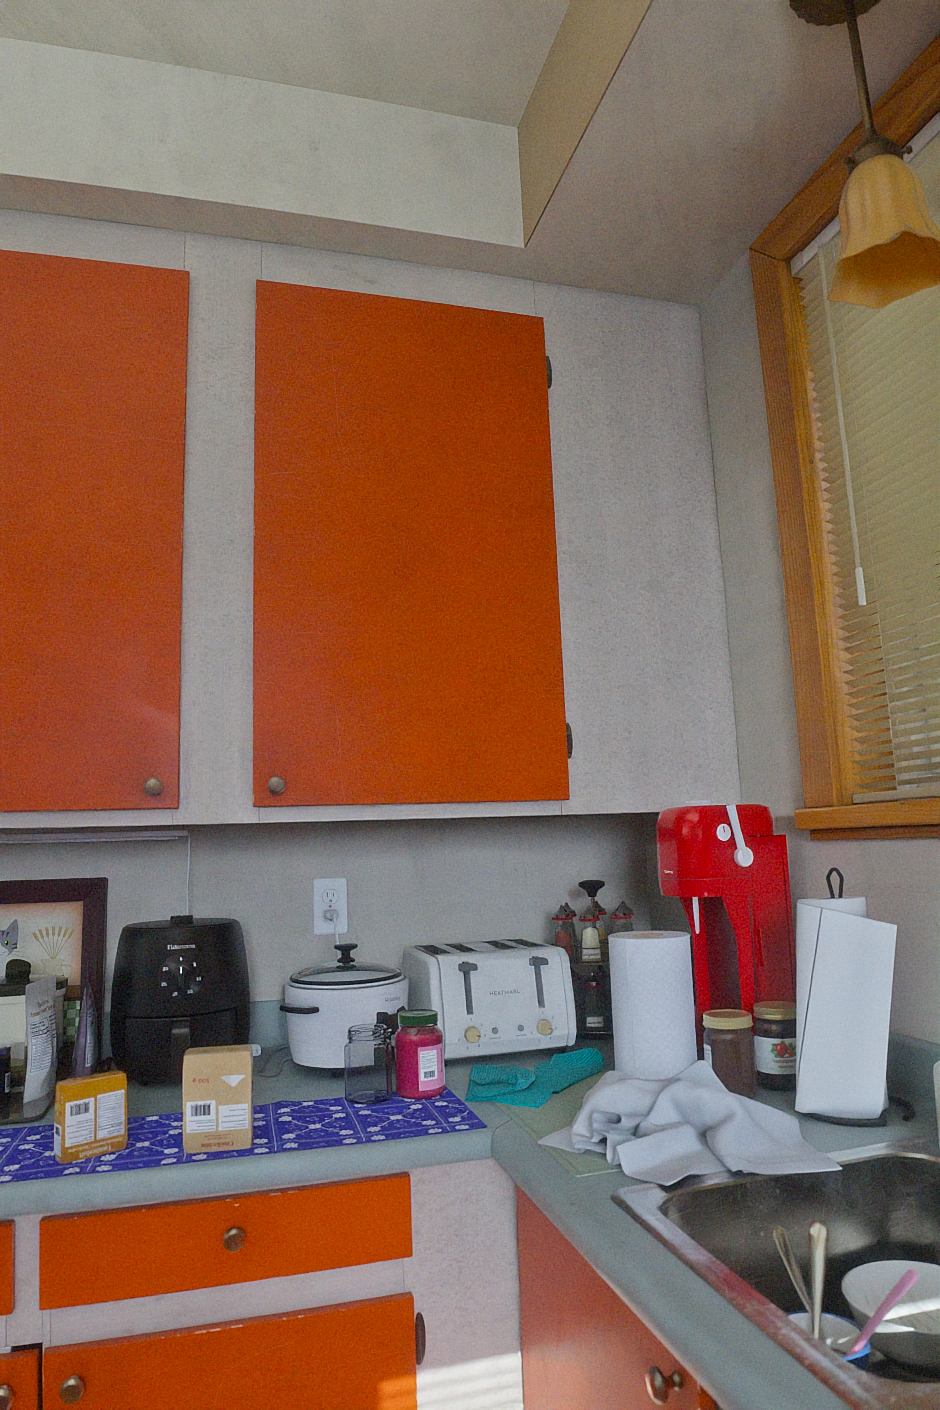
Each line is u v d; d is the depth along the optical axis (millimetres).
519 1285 1180
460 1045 1489
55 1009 1455
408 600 1495
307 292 1531
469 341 1604
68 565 1352
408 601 1494
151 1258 1048
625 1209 881
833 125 1319
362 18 1392
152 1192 1024
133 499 1395
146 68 1445
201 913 1724
